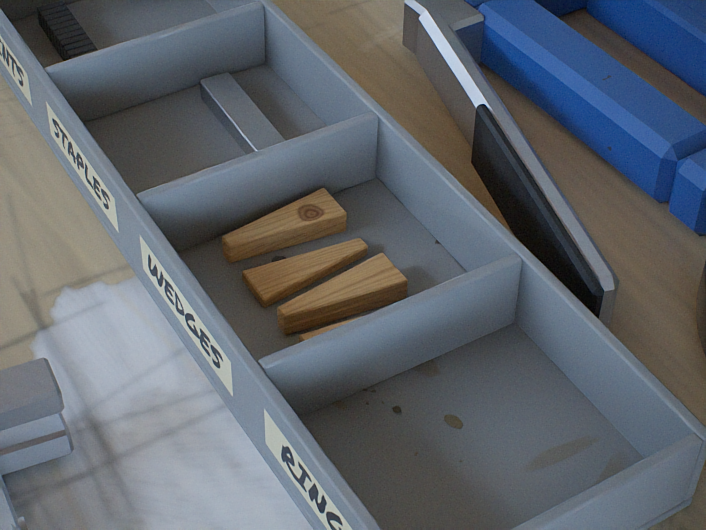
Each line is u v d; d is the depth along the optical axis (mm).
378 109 436
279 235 419
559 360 384
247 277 408
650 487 332
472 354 391
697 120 443
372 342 368
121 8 530
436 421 371
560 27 484
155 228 391
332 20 531
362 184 448
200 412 378
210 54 484
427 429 369
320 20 531
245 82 492
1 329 401
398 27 528
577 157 467
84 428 373
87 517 350
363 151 439
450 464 360
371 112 434
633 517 338
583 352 371
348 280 402
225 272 416
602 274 386
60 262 424
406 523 345
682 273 423
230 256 416
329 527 334
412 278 414
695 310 410
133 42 464
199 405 380
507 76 492
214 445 369
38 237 433
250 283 407
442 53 475
